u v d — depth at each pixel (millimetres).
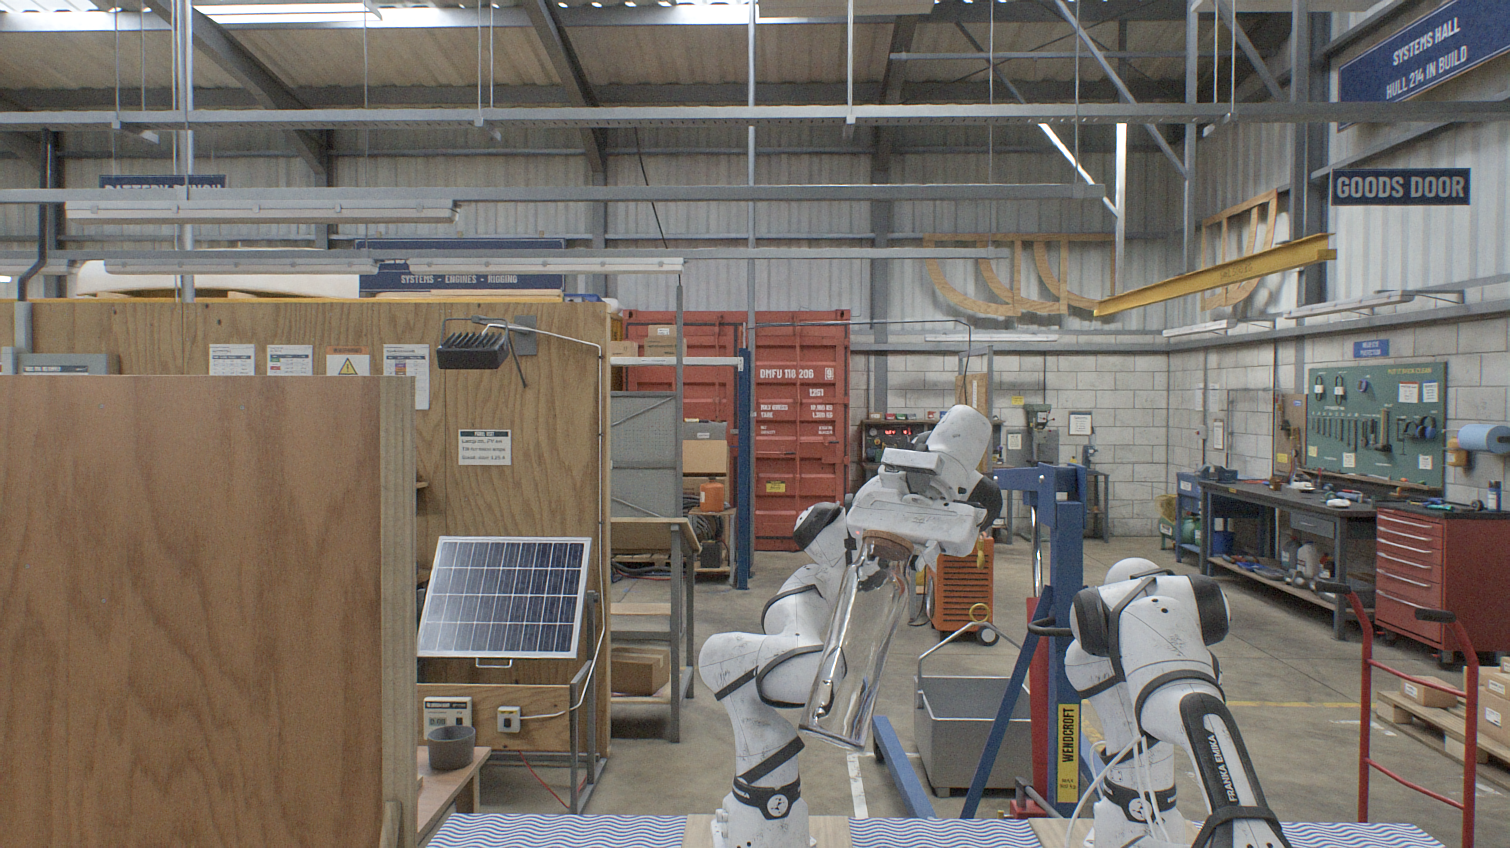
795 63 10674
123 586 1912
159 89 11387
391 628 1849
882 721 4407
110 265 5316
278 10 6726
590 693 4088
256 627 1904
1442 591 5896
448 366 3610
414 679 1900
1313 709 5193
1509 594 5866
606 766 4371
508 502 4409
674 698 4667
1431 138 7075
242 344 4432
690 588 5337
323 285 9986
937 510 1422
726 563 8829
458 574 4143
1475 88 6597
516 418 4399
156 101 11392
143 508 1907
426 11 9602
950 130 11659
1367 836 1815
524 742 3758
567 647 3955
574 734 3769
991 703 4638
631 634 4672
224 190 3705
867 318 11747
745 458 8296
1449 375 6562
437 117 4468
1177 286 7981
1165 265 11616
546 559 4170
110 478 1907
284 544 1898
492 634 3993
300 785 1909
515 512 4409
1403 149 7360
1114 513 11519
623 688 4791
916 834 1818
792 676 1640
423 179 11894
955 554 1379
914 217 11722
